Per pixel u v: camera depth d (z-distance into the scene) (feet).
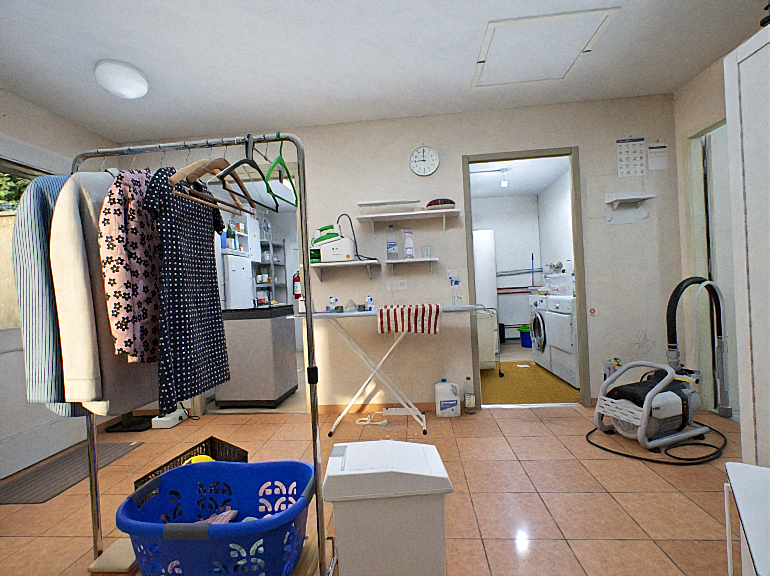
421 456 3.961
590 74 8.285
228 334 10.842
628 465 6.539
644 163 9.391
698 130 8.548
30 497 6.490
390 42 6.843
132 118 9.191
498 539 4.840
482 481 6.267
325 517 5.502
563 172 15.891
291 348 12.019
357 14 6.100
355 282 10.065
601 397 7.792
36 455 7.899
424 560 3.630
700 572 4.140
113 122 9.345
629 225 9.454
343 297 10.097
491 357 13.091
